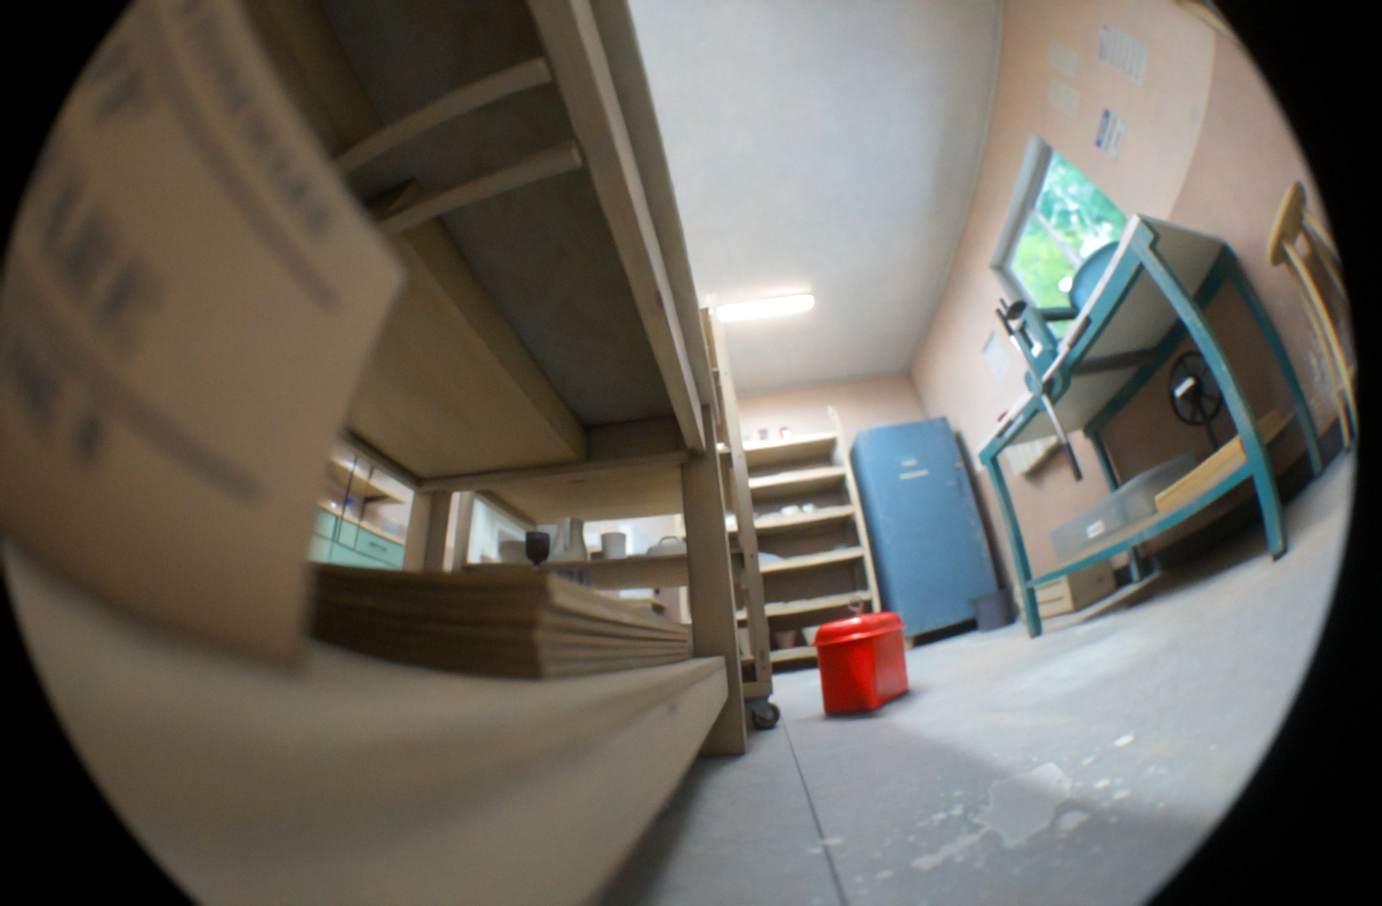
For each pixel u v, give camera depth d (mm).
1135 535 619
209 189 58
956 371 2826
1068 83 861
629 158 458
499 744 80
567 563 1143
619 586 1497
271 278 90
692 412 842
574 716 123
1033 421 1305
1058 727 295
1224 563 360
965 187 2025
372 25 272
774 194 2197
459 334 612
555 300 747
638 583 1449
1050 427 1372
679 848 282
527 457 985
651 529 3466
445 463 996
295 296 101
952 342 2812
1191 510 420
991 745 355
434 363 664
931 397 3339
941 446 2775
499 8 307
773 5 1244
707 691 447
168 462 52
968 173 1933
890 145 1859
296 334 102
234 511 72
